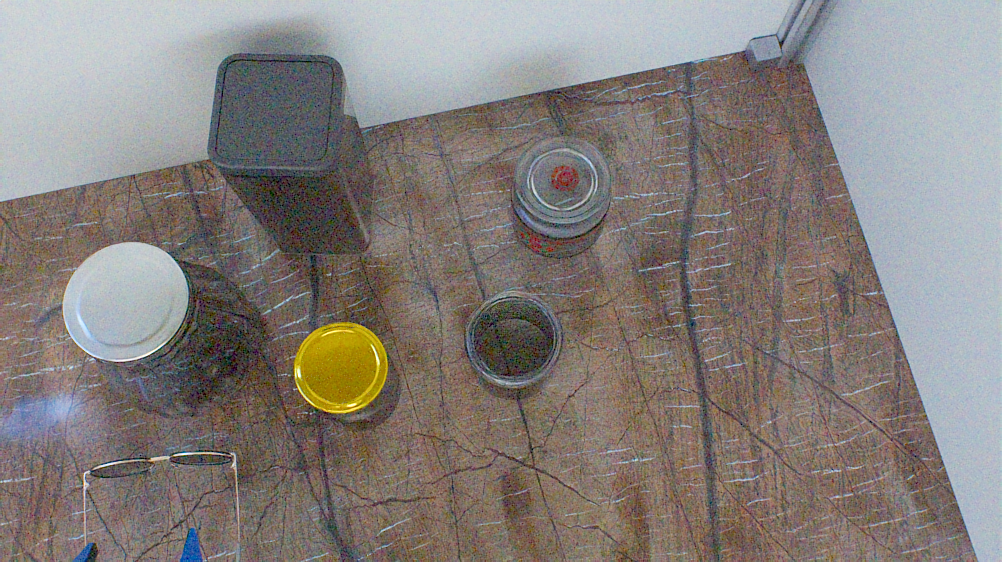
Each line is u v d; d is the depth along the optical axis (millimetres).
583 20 980
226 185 1079
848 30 986
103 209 1073
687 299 1036
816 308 1031
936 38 830
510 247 1055
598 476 985
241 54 849
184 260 1055
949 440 962
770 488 980
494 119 1097
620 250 1052
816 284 1038
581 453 992
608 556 964
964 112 813
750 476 983
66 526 979
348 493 984
